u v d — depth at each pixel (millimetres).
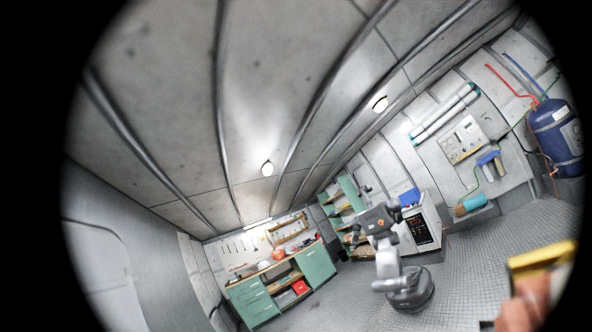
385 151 1916
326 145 1550
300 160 1547
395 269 737
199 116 460
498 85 476
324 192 3103
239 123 672
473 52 532
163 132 362
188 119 426
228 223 1856
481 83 620
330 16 318
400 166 1776
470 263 652
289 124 933
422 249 1147
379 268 843
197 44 203
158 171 452
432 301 632
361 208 2292
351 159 2479
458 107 869
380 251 950
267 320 1261
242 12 194
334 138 1440
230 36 251
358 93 933
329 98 868
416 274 748
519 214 462
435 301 610
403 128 1600
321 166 2062
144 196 478
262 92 579
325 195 3073
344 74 698
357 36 437
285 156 1308
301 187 2263
